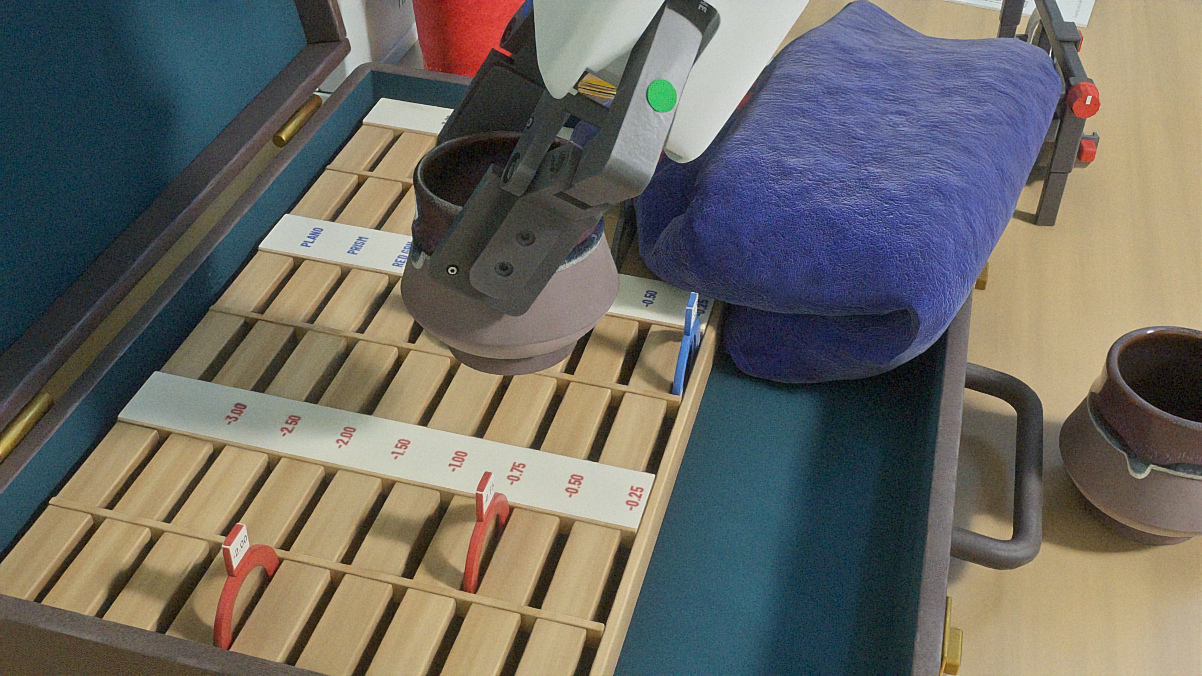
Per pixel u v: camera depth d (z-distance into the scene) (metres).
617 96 0.330
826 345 0.509
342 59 0.648
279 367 0.511
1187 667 0.440
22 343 0.469
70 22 0.492
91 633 0.382
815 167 0.508
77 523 0.436
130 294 0.582
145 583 0.417
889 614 0.441
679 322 0.525
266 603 0.412
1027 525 0.454
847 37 0.590
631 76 0.326
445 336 0.407
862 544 0.465
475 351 0.410
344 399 0.487
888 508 0.479
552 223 0.366
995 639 0.447
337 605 0.412
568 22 0.336
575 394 0.492
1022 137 0.549
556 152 0.340
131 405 0.479
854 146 0.521
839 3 0.833
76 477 0.452
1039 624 0.452
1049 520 0.490
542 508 0.445
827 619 0.439
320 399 0.487
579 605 0.415
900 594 0.447
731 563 0.457
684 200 0.547
